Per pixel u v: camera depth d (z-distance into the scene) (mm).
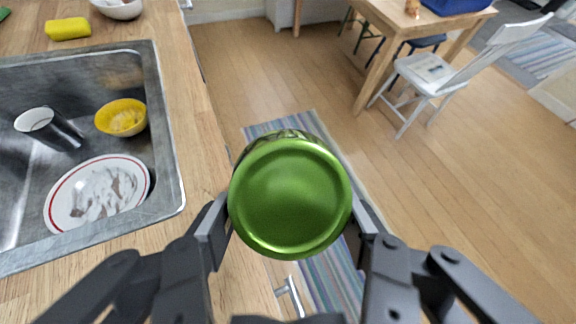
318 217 93
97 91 566
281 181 90
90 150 552
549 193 1507
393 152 1572
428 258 71
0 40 496
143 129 602
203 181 358
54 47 501
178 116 426
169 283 59
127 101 588
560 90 1923
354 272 1115
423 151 1605
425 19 1145
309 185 91
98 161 517
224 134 1516
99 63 518
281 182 90
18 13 558
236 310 270
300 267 1107
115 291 59
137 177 508
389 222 1285
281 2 2044
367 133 1651
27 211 462
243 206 90
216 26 2250
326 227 94
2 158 463
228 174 369
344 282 1087
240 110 1652
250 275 291
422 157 1573
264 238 93
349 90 1900
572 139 1830
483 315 53
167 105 438
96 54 502
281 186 90
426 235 1263
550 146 1759
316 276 1089
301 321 51
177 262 66
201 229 82
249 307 273
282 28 2352
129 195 496
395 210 1329
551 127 1888
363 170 1465
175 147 387
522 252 1263
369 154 1542
